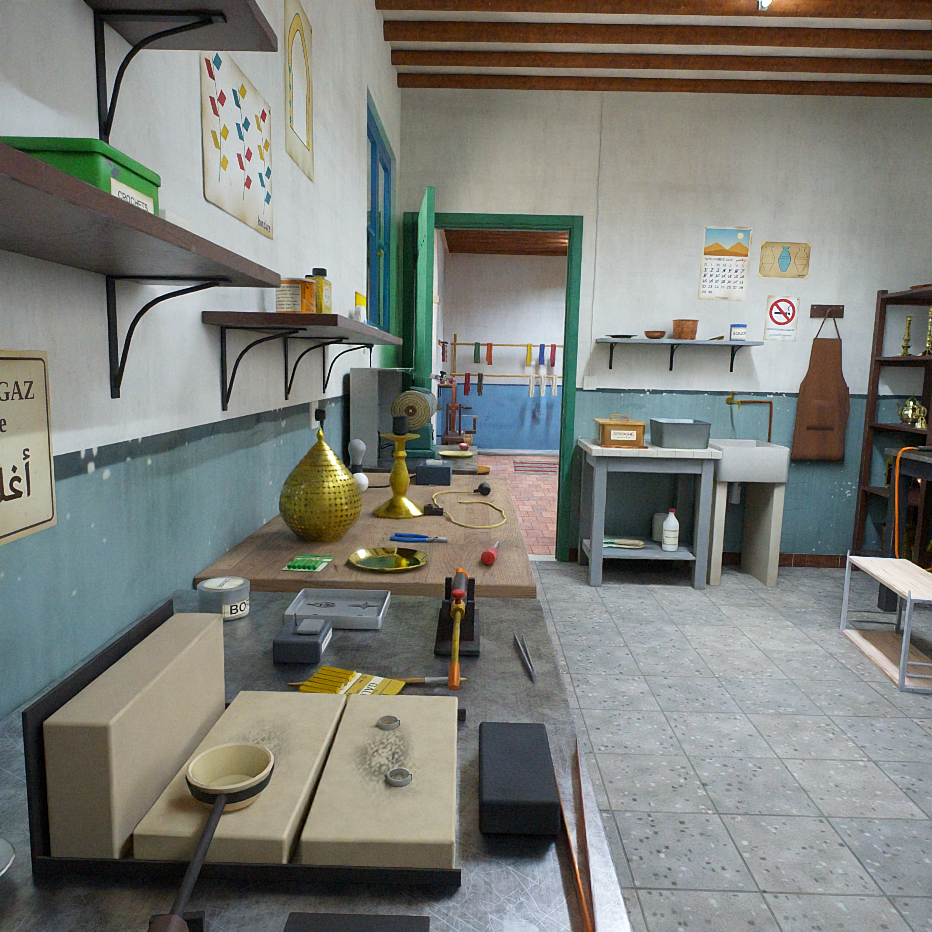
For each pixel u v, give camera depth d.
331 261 2.332
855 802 2.058
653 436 4.176
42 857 0.514
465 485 2.236
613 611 3.638
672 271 4.311
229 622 1.017
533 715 0.765
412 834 0.521
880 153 4.203
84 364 0.875
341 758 0.619
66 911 0.479
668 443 3.983
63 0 0.813
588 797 0.621
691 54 3.693
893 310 4.326
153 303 0.929
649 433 4.447
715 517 4.069
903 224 4.257
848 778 2.180
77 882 0.506
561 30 3.386
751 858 1.810
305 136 1.936
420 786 0.581
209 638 0.694
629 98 4.179
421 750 0.635
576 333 4.357
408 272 4.320
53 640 0.823
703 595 3.933
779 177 4.229
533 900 0.499
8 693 0.745
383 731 0.666
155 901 0.490
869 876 1.759
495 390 10.272
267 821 0.532
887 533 3.719
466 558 1.385
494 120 4.205
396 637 0.975
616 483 4.493
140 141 1.005
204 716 0.686
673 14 3.140
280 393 1.760
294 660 0.881
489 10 3.140
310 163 1.996
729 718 2.540
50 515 0.806
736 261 4.297
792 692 2.760
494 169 4.243
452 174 4.250
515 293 10.081
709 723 2.501
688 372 4.393
